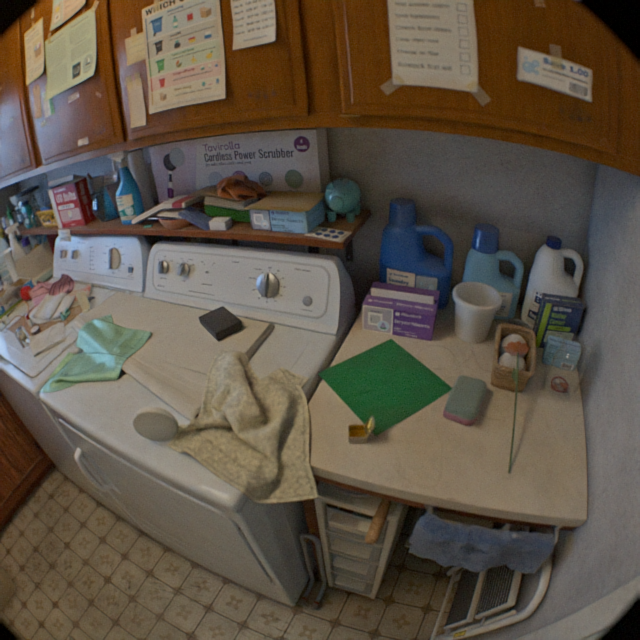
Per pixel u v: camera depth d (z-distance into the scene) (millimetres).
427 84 497
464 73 460
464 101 491
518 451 628
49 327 1124
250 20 521
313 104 613
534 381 766
